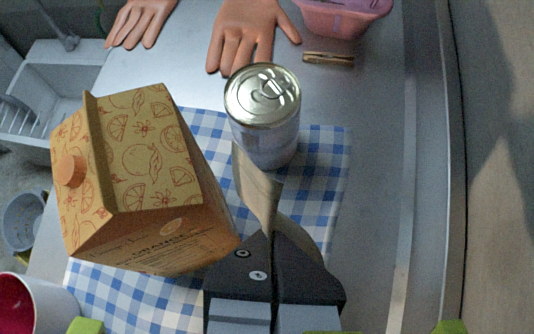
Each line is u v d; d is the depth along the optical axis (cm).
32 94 128.5
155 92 20.3
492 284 20.7
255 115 30.0
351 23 41.4
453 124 29.7
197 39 47.5
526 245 17.7
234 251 15.0
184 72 45.4
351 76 43.8
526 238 17.9
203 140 41.4
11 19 113.1
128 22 48.5
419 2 42.3
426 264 29.2
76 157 17.4
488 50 25.8
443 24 34.3
